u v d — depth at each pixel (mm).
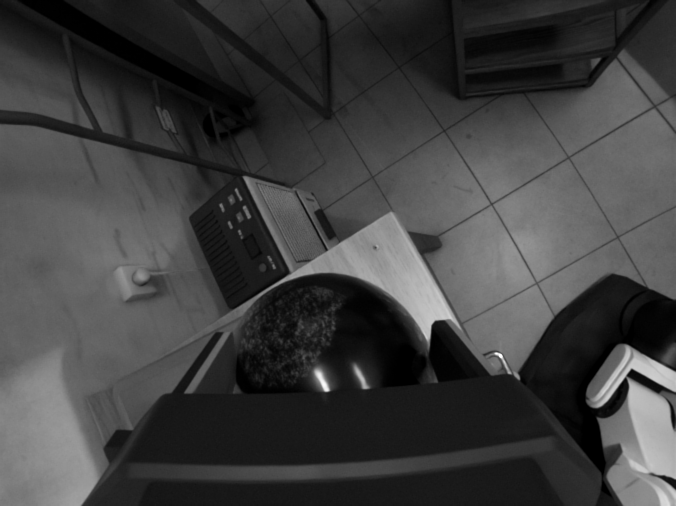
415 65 1279
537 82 1068
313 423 71
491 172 1199
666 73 982
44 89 864
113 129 1039
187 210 1192
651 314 814
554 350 989
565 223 1113
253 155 1549
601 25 839
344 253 451
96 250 783
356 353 131
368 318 144
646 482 562
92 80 1054
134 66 920
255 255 922
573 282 1108
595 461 927
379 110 1337
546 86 1076
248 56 872
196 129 1534
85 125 936
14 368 522
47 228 692
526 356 1170
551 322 1138
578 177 1090
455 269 1257
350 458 62
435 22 1241
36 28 954
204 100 1224
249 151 1557
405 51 1290
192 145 1435
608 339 930
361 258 444
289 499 56
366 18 1340
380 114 1337
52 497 484
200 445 64
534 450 61
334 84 1401
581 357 959
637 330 835
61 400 556
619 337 919
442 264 1273
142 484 59
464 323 1250
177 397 79
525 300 1170
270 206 988
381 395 79
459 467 60
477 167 1216
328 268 460
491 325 1215
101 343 680
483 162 1208
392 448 63
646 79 1000
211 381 113
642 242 1022
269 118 1508
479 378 82
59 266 677
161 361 378
